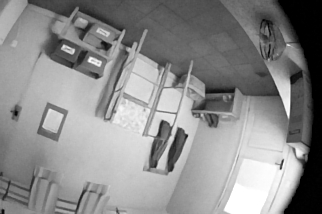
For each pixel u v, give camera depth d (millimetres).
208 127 2965
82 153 2349
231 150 2335
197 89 2633
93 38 2271
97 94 2410
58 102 2196
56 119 2186
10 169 1917
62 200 1525
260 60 1421
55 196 1186
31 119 2052
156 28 1838
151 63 2726
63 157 2240
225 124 2633
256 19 256
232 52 1605
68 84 2241
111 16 1883
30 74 2019
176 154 2839
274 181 1425
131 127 2337
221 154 2485
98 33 2005
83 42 2290
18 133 1978
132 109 2336
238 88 2317
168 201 3038
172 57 2375
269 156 1664
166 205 3026
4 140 1889
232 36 1362
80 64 1925
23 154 2006
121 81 2274
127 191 2656
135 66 2524
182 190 2890
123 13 1754
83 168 2358
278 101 1759
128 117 2317
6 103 1895
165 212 2882
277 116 1728
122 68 2482
